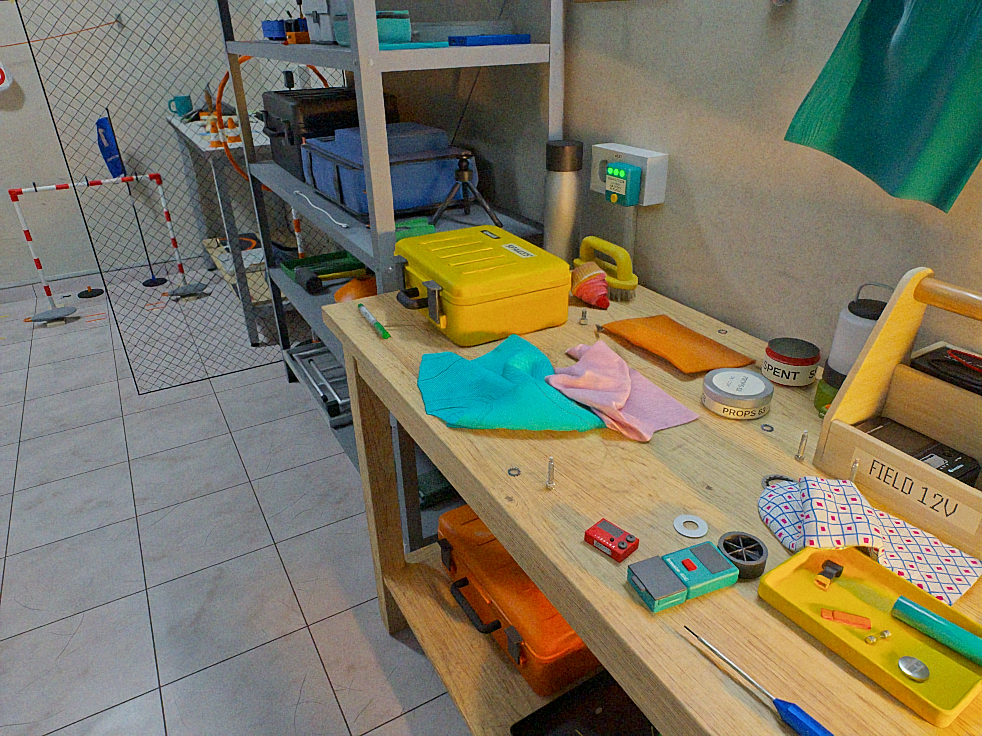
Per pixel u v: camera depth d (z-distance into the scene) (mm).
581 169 1301
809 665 496
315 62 1261
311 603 1542
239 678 1369
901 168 679
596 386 839
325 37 1419
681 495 674
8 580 1627
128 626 1494
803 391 853
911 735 447
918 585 552
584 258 1212
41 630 1489
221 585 1597
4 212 3141
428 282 991
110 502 1886
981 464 650
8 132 3028
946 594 542
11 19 2877
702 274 1090
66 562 1677
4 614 1532
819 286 907
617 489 685
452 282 954
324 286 2113
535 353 896
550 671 1087
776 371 865
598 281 1093
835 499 596
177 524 1796
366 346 1000
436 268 1005
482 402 824
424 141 1486
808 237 903
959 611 537
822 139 751
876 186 805
